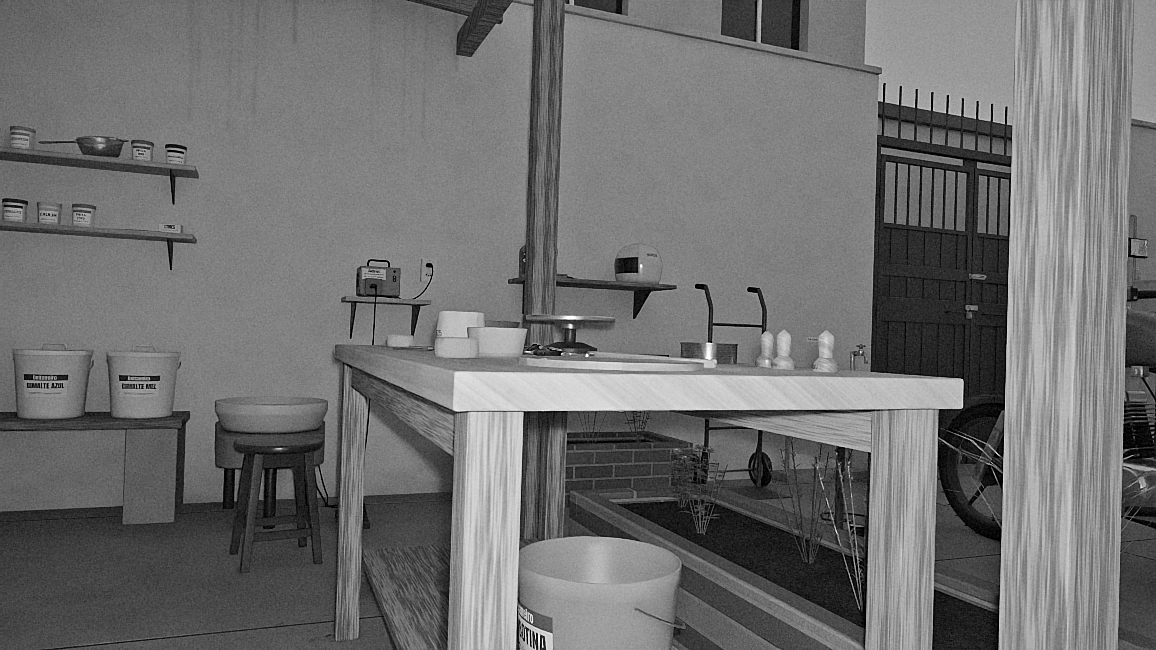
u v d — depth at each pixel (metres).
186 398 3.570
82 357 3.184
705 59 4.579
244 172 3.657
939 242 5.314
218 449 3.073
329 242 3.800
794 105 4.815
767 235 4.745
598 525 2.401
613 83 4.360
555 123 2.748
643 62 4.429
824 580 1.844
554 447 2.261
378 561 2.017
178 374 3.557
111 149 3.418
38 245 3.356
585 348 1.852
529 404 0.792
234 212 3.642
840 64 4.908
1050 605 0.902
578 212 4.284
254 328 3.676
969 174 5.402
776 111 4.766
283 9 3.719
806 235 4.852
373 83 3.875
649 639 1.160
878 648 1.029
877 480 1.041
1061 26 0.914
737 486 4.444
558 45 2.752
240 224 3.652
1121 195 0.915
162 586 2.425
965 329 5.391
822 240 4.898
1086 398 0.893
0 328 3.306
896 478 1.010
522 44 4.162
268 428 3.124
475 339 1.185
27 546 2.808
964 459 5.390
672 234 4.502
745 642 1.659
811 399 0.922
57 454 3.384
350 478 2.049
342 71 3.820
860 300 5.011
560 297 4.247
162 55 3.529
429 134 3.979
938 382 0.995
